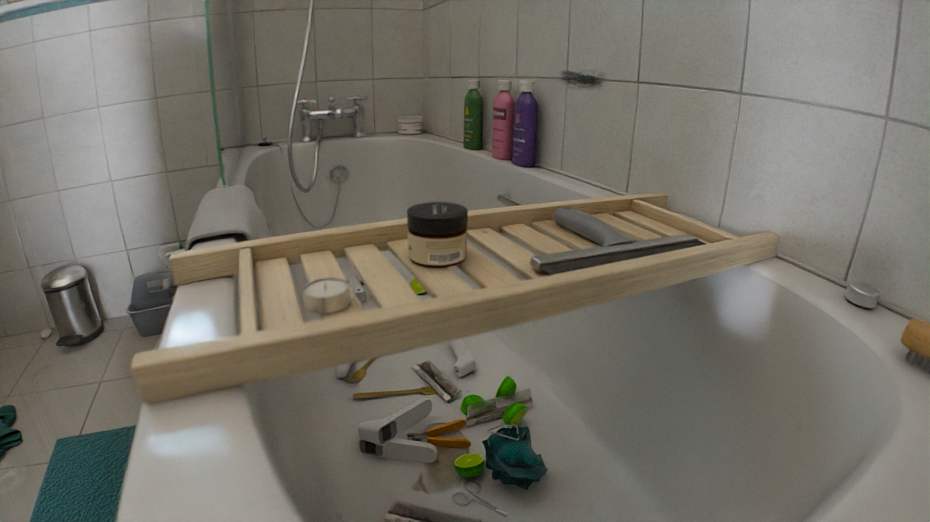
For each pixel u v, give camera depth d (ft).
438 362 3.323
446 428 2.628
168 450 0.734
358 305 1.192
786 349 1.419
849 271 1.385
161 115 4.228
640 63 2.204
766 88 1.570
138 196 4.447
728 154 1.831
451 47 4.336
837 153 1.348
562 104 2.912
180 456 0.724
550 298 1.189
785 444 1.356
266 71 4.497
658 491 2.010
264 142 4.627
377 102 5.118
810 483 1.128
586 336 2.685
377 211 5.119
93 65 3.717
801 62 1.391
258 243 1.463
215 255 1.409
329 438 2.548
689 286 1.921
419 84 5.216
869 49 1.124
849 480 0.681
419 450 2.396
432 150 4.565
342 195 4.961
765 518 1.301
